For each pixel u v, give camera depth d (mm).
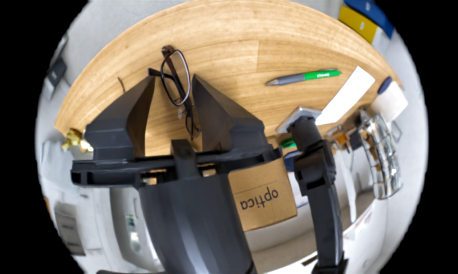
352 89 167
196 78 100
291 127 243
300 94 174
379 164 172
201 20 65
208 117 93
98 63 51
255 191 254
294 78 130
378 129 181
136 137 60
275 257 394
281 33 83
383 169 154
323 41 85
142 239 983
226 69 116
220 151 84
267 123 241
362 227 290
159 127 175
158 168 55
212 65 108
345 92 176
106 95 87
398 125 336
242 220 231
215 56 100
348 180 293
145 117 78
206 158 67
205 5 53
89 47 262
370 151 215
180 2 397
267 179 262
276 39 89
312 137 203
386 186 129
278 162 274
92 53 332
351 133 584
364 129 235
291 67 124
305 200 626
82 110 77
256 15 66
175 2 384
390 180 118
